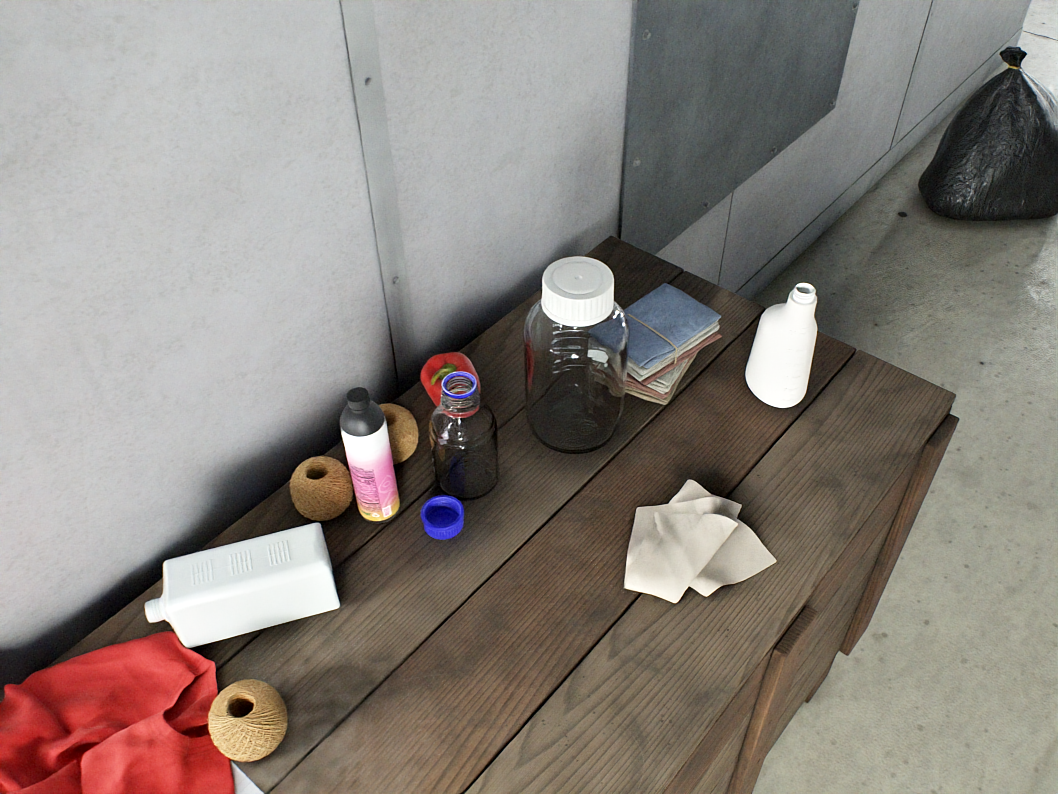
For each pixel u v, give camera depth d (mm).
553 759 1017
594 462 1306
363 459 1147
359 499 1212
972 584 1935
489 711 1056
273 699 1006
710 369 1431
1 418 982
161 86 950
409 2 1151
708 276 2267
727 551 1197
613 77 1567
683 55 1692
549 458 1313
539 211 1579
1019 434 2217
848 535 1215
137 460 1150
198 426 1202
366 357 1401
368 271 1317
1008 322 2491
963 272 2639
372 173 1232
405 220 1329
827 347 1461
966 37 3004
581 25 1436
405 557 1201
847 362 1439
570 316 1163
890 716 1741
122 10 885
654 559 1163
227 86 1009
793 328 1274
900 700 1762
